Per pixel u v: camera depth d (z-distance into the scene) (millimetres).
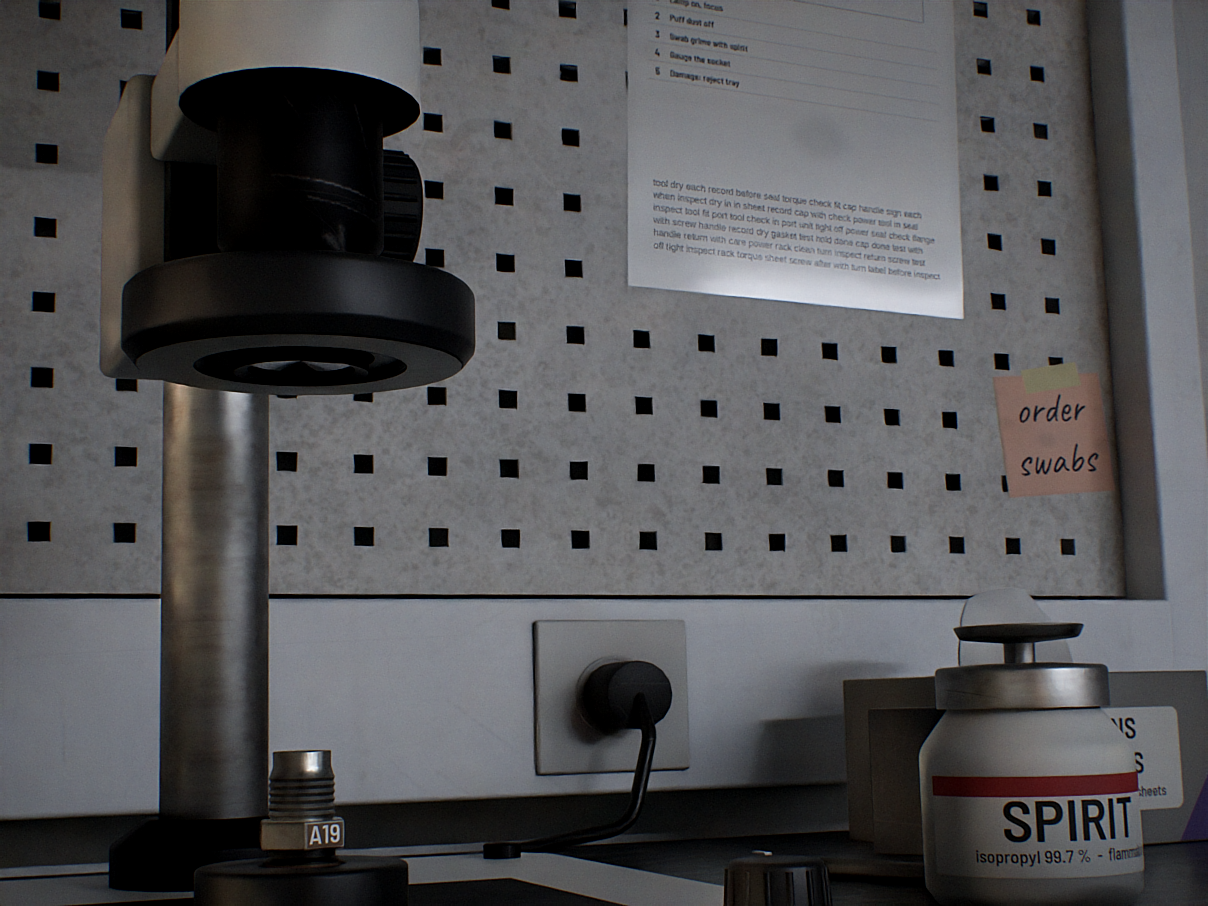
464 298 428
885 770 671
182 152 488
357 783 810
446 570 881
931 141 1030
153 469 833
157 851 496
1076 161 1071
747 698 892
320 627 814
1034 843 535
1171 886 607
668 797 959
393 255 563
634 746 861
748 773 886
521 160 929
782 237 982
